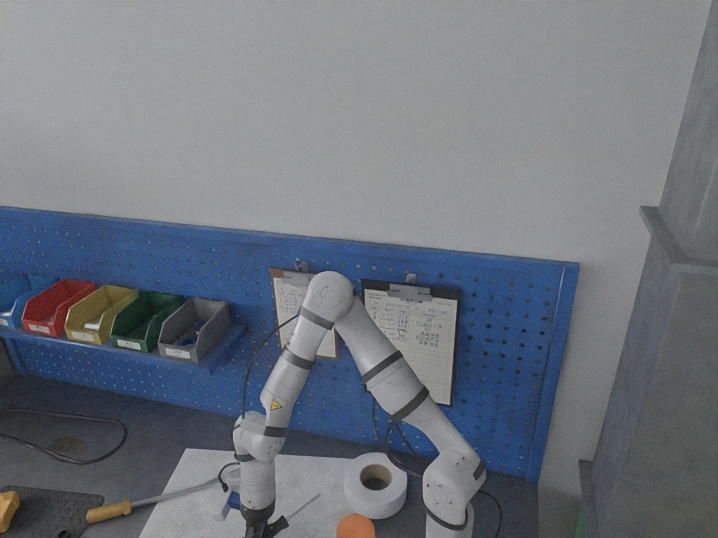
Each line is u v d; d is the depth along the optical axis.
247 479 1.013
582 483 1.070
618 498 0.890
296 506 1.241
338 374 1.329
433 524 0.974
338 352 1.263
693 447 0.802
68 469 1.365
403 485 1.229
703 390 0.754
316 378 1.358
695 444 0.798
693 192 0.678
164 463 1.375
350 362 1.298
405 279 1.143
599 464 1.029
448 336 1.146
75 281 1.429
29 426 1.513
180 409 1.562
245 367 1.417
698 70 0.711
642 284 0.867
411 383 0.959
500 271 1.068
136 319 1.332
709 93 0.660
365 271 1.164
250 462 1.013
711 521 0.855
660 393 0.776
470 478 0.919
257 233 1.203
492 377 1.194
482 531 1.174
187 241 1.275
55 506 1.258
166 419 1.525
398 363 0.968
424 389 0.970
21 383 1.693
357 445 1.415
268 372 1.400
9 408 1.571
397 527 1.188
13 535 1.190
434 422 0.964
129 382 1.597
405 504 1.243
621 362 0.947
